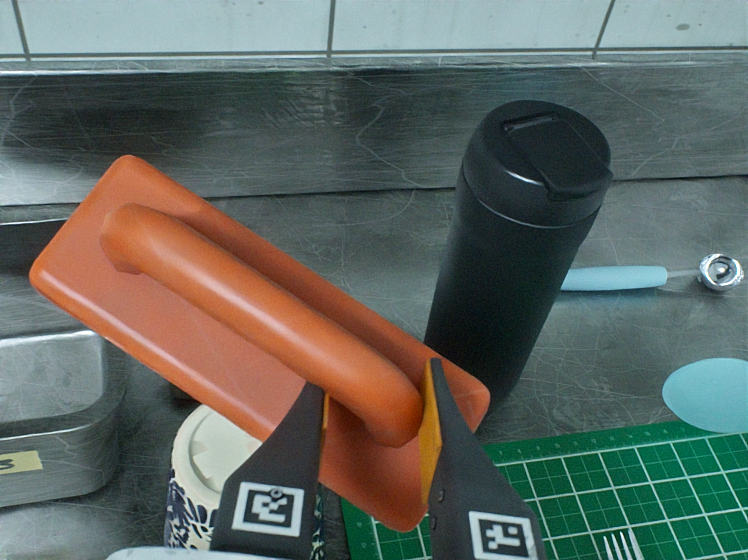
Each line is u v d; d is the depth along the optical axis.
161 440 0.514
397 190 0.680
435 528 0.209
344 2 0.560
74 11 0.533
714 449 0.546
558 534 0.497
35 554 0.462
